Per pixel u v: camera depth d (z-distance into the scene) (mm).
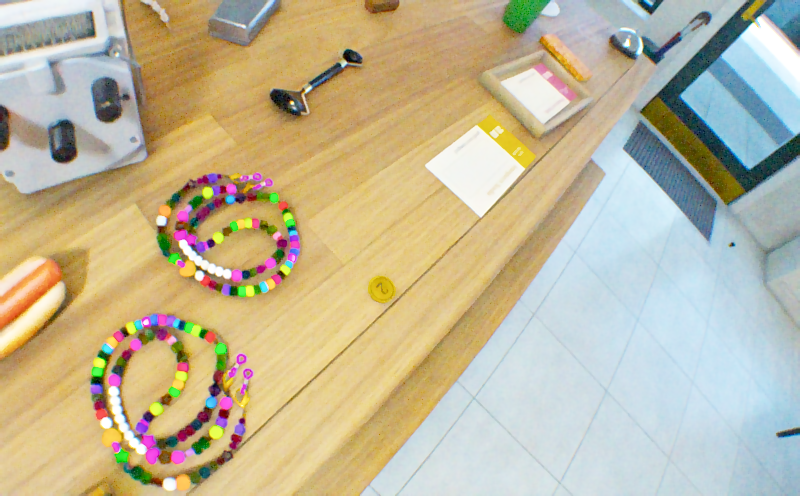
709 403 1698
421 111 515
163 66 419
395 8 617
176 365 290
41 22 215
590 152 608
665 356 1735
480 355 1430
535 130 566
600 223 2007
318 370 326
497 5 762
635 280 1902
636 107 2813
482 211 465
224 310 323
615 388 1553
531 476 1270
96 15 232
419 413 534
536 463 1298
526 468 1278
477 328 626
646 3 2537
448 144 501
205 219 353
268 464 279
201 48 450
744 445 1653
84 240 306
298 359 324
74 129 260
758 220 2574
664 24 2376
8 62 194
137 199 339
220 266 338
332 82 489
